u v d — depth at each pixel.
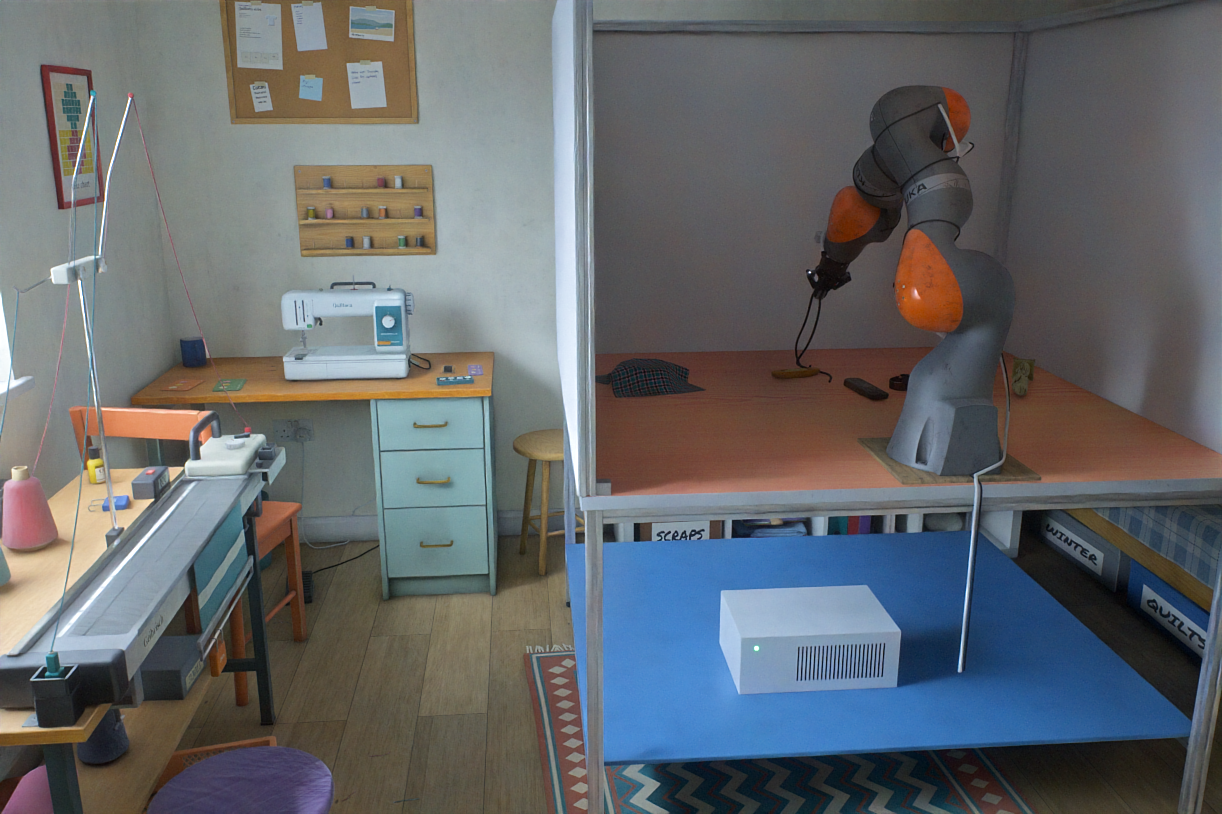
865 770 2.566
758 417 2.565
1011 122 3.155
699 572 3.172
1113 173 2.660
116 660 1.540
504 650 3.170
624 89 3.069
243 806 1.701
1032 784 2.522
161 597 1.749
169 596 1.803
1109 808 2.434
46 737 1.495
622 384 2.804
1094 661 2.643
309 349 3.493
